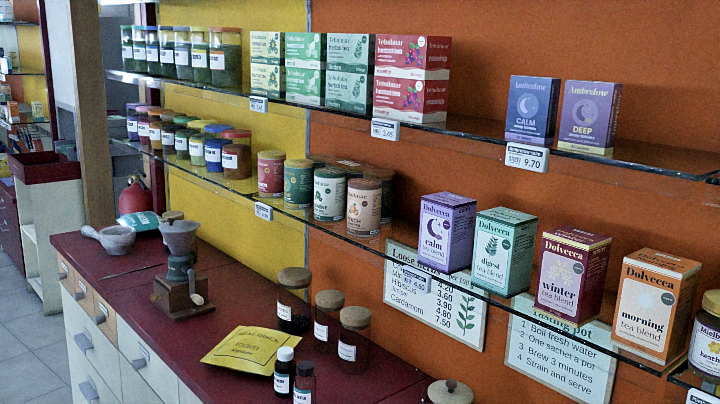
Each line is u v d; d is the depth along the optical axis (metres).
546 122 0.844
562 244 0.854
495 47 1.103
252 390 1.296
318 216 1.316
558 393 1.109
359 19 1.379
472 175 1.190
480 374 1.253
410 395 1.298
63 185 3.395
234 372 1.362
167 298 1.600
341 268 1.579
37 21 3.732
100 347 1.972
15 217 3.733
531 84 0.853
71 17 3.127
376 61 1.093
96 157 3.372
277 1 1.624
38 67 3.886
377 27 1.337
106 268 1.933
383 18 1.318
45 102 3.881
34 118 3.703
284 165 1.392
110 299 1.727
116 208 4.060
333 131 1.518
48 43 3.579
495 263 0.952
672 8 0.859
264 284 1.852
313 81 1.256
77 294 2.012
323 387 1.316
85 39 3.195
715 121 0.838
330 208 1.302
